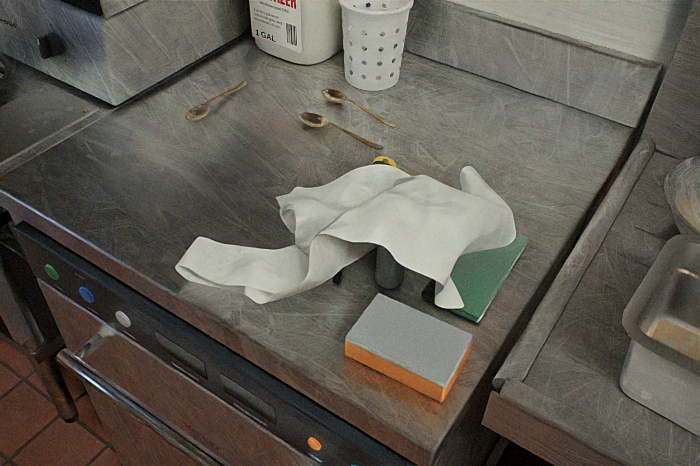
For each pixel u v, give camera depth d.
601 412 0.634
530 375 0.663
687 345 0.692
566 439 0.621
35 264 0.911
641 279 0.763
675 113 0.900
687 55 0.848
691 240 0.664
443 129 0.962
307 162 0.898
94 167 0.879
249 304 0.713
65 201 0.828
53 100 0.985
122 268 0.759
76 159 0.891
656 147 0.943
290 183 0.864
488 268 0.746
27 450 1.541
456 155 0.917
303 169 0.886
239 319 0.697
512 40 1.004
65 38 0.951
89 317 0.909
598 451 0.602
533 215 0.829
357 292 0.729
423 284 0.740
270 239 0.787
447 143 0.937
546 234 0.804
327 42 1.078
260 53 1.113
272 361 0.673
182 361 0.800
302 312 0.706
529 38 0.986
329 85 1.044
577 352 0.685
